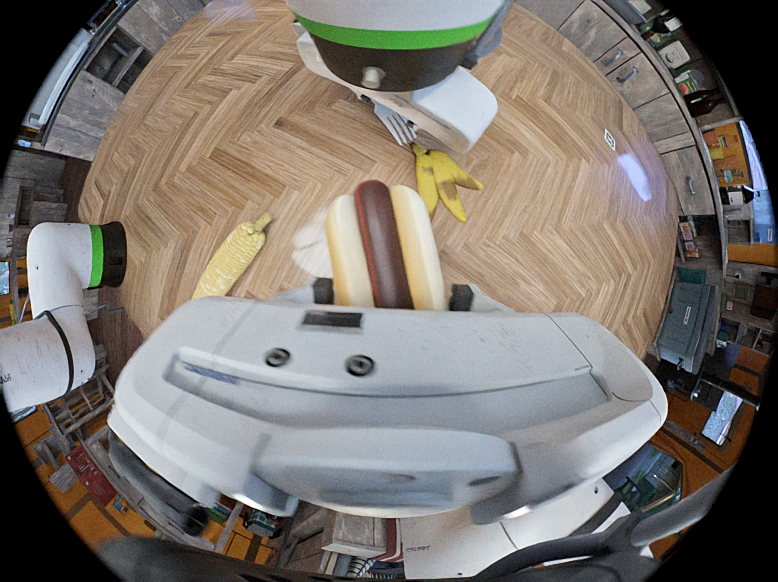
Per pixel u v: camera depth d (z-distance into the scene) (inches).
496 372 2.16
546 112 10.06
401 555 20.79
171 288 10.76
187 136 9.47
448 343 2.63
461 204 10.65
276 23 8.25
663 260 11.89
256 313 3.00
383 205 4.67
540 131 10.28
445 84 4.69
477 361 2.34
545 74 9.51
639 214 11.15
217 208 10.34
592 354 2.19
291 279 11.00
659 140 11.45
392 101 6.46
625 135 10.10
